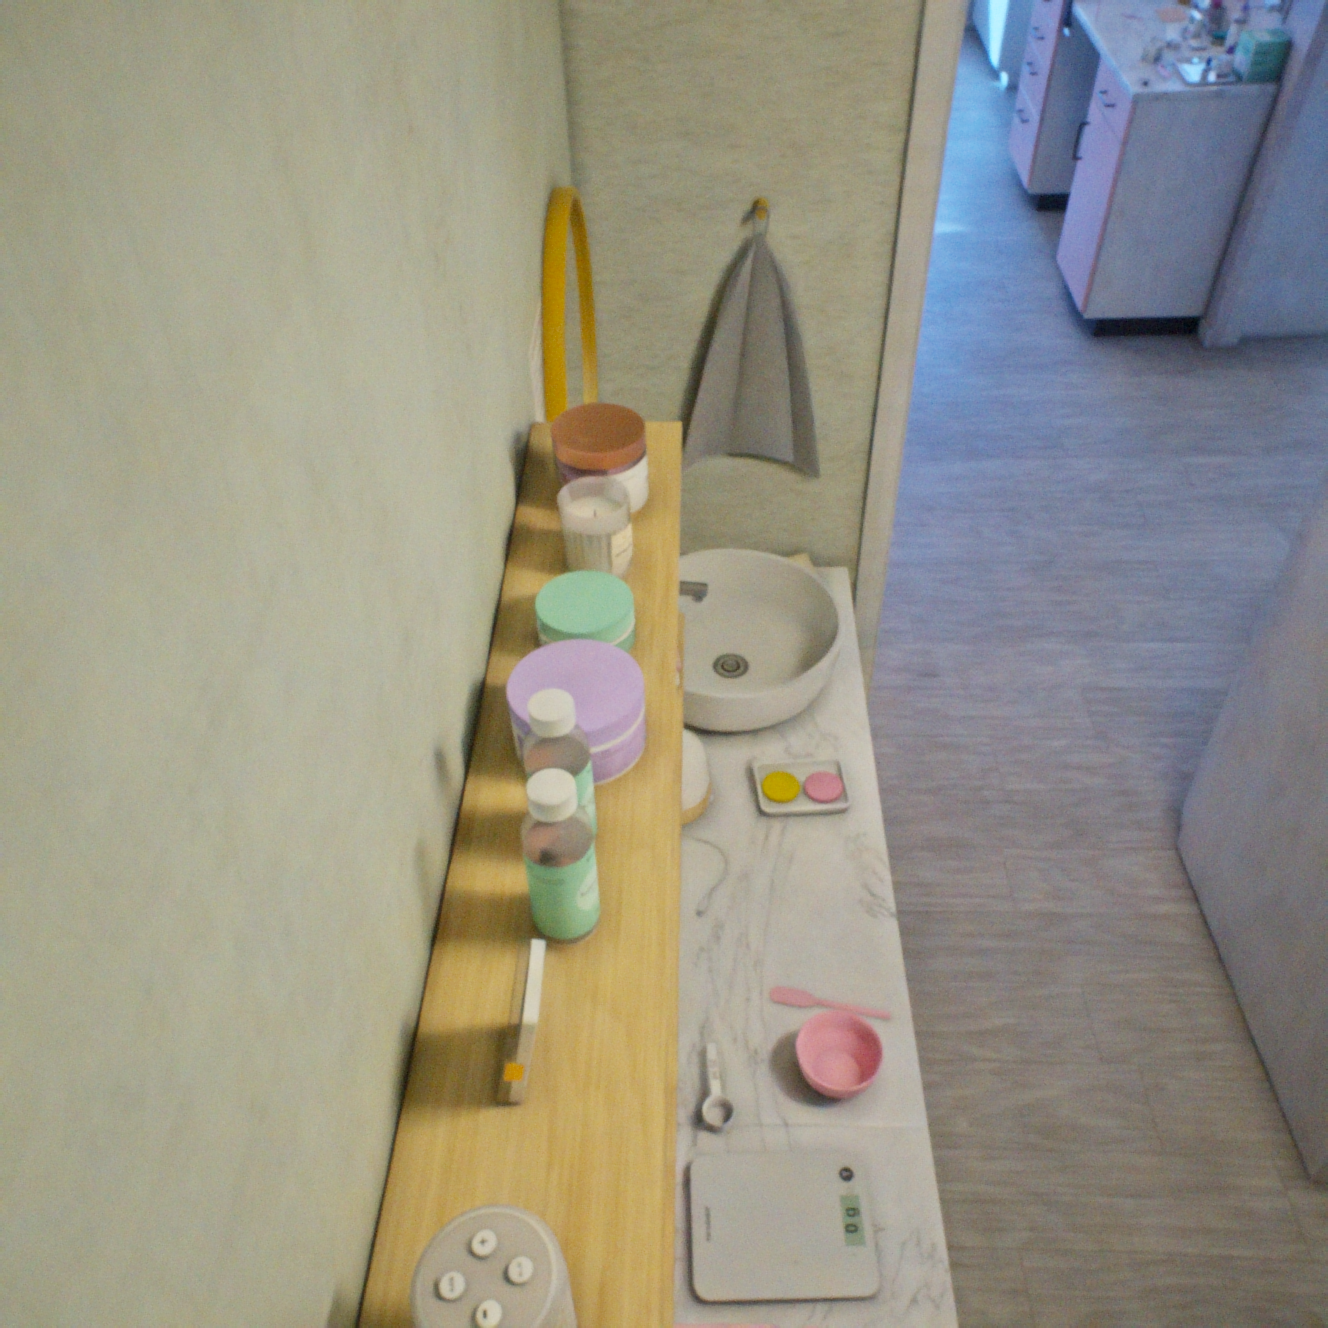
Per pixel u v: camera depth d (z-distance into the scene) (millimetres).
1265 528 4041
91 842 428
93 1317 440
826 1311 1477
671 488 1381
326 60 702
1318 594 2406
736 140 1948
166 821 486
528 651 1186
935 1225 1547
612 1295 763
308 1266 667
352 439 738
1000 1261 2394
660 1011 901
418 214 916
